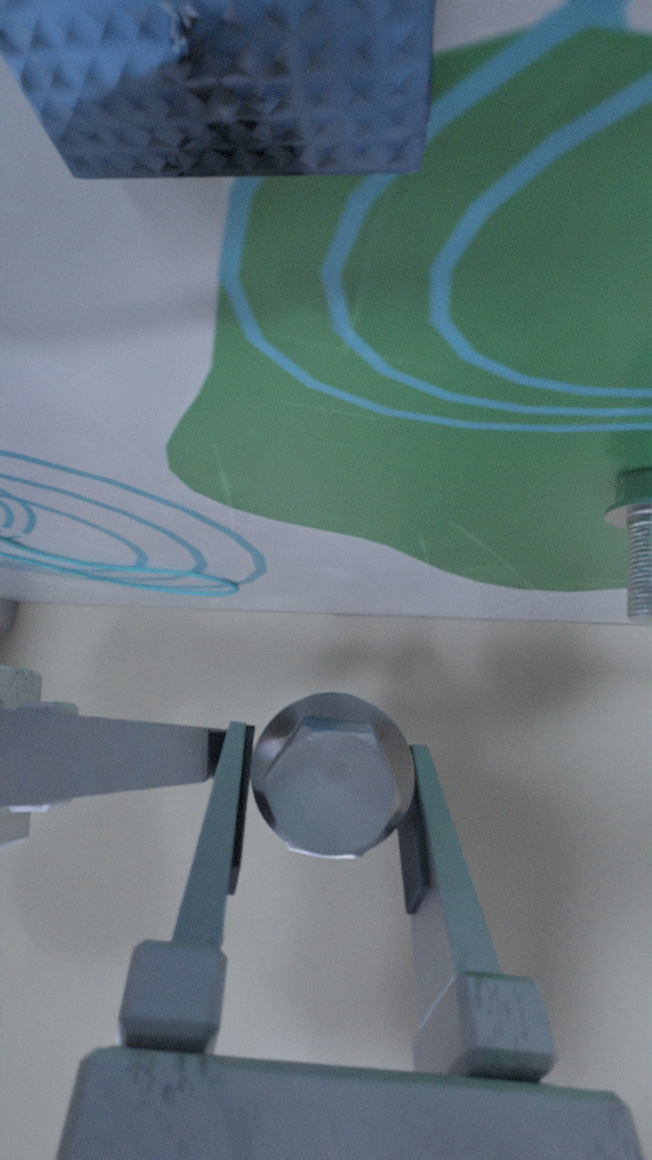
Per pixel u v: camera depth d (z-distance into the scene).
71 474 0.329
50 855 0.700
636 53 0.104
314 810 0.116
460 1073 0.096
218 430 0.259
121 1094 0.073
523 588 0.456
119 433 0.273
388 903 0.553
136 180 0.141
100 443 0.286
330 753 0.117
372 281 0.164
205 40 0.092
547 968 0.496
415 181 0.133
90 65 0.098
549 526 0.326
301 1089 0.076
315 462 0.280
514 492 0.288
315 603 0.599
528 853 0.521
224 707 0.661
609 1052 0.469
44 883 0.694
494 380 0.202
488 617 0.573
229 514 0.365
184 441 0.274
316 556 0.434
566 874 0.507
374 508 0.329
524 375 0.197
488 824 0.538
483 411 0.221
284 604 0.622
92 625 0.756
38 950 0.676
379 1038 0.530
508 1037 0.094
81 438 0.283
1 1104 0.649
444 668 0.584
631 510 0.251
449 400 0.217
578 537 0.337
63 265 0.171
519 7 0.100
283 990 0.569
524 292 0.162
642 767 0.505
